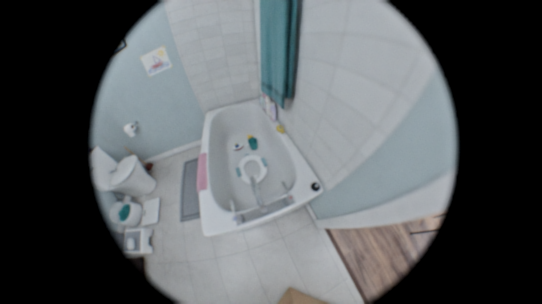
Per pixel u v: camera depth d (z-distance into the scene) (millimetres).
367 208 286
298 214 834
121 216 479
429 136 101
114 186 454
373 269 417
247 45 771
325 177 506
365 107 228
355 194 342
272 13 283
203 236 675
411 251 380
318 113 425
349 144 320
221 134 1162
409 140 145
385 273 354
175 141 1159
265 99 955
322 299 348
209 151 741
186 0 296
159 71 584
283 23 263
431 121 92
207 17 468
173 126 1017
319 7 184
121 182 495
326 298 348
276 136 876
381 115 193
